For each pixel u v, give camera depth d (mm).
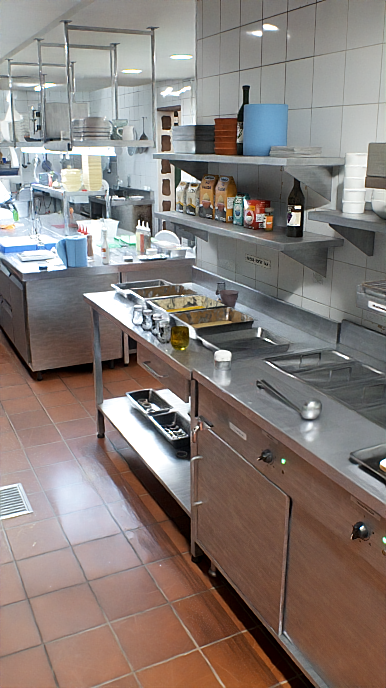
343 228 2282
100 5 3568
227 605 2367
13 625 2260
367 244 2353
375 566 1500
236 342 2641
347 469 1572
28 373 4778
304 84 2610
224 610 2339
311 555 1782
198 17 3345
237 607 2357
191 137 3117
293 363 2337
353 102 2358
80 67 6484
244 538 2114
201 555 2634
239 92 3079
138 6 3602
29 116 5289
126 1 3472
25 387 4504
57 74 7113
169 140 8877
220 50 3186
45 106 4897
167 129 8821
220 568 2322
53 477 3287
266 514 1953
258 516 2002
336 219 2148
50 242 5319
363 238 2337
